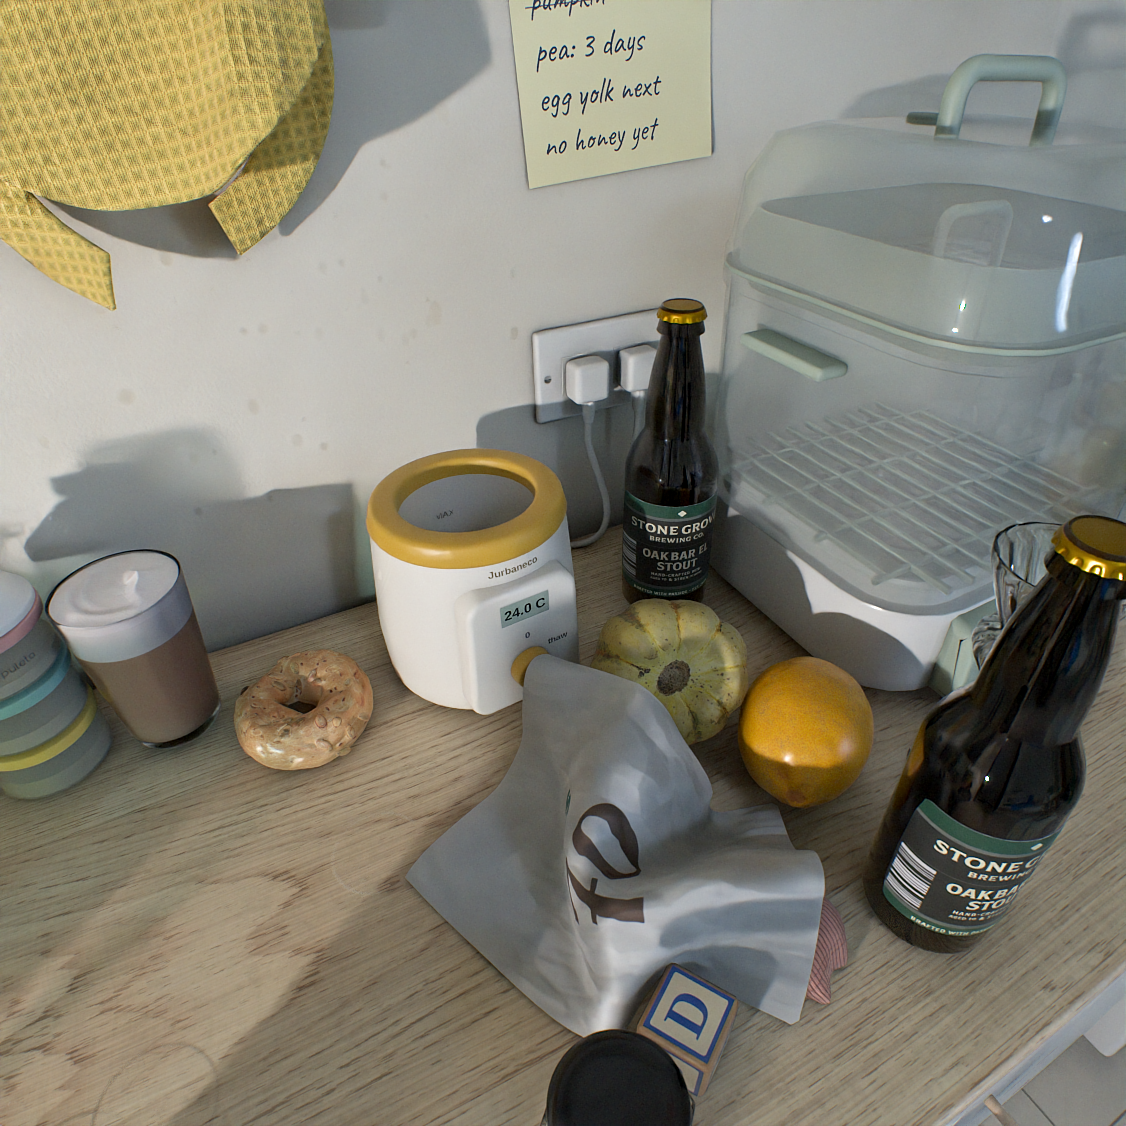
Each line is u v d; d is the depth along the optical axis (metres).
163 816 0.422
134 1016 0.331
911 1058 0.310
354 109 0.412
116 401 0.434
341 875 0.391
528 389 0.564
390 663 0.525
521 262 0.508
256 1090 0.306
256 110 0.312
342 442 0.517
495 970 0.348
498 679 0.447
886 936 0.355
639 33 0.460
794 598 0.502
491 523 0.517
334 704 0.454
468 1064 0.315
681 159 0.517
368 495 0.548
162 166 0.330
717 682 0.413
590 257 0.530
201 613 0.534
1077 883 0.372
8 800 0.432
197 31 0.306
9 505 0.435
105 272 0.346
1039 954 0.343
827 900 0.344
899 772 0.435
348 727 0.448
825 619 0.479
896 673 0.464
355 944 0.360
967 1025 0.319
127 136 0.320
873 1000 0.331
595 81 0.464
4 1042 0.320
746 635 0.539
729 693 0.411
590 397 0.556
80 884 0.387
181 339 0.434
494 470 0.490
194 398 0.455
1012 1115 0.959
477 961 0.352
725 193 0.553
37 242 0.345
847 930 0.358
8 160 0.306
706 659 0.416
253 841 0.408
